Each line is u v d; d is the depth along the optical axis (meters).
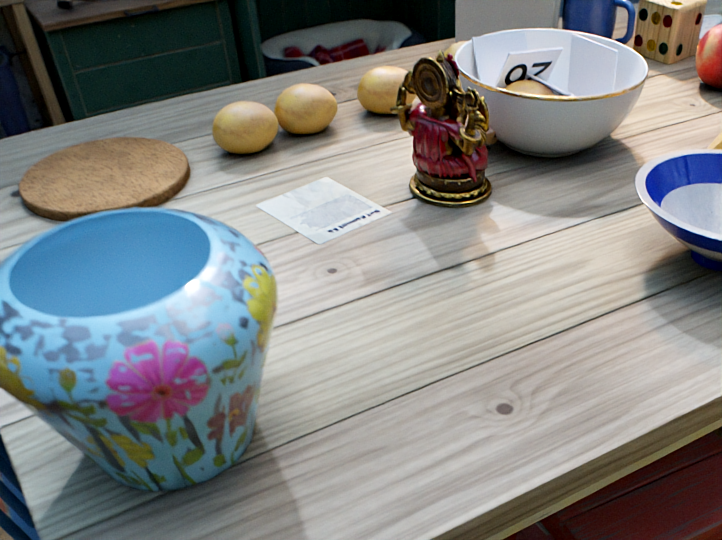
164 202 0.825
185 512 0.539
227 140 0.866
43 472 0.562
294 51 2.701
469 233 0.788
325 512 0.542
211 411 0.490
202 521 0.534
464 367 0.648
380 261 0.751
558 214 0.818
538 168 0.887
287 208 0.815
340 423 0.601
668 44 1.099
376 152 0.906
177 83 2.418
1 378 0.439
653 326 0.691
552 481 0.569
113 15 2.170
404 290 0.719
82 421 0.455
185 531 0.528
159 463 0.514
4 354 0.432
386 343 0.666
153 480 0.535
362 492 0.555
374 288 0.720
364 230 0.788
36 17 2.123
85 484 0.555
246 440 0.569
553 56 0.900
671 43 1.096
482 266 0.748
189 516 0.537
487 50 0.913
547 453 0.584
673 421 0.614
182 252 0.567
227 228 0.509
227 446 0.542
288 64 2.553
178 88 2.430
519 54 0.868
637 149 0.927
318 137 0.931
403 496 0.553
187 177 0.853
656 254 0.770
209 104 0.995
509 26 1.098
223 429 0.520
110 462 0.513
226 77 2.490
